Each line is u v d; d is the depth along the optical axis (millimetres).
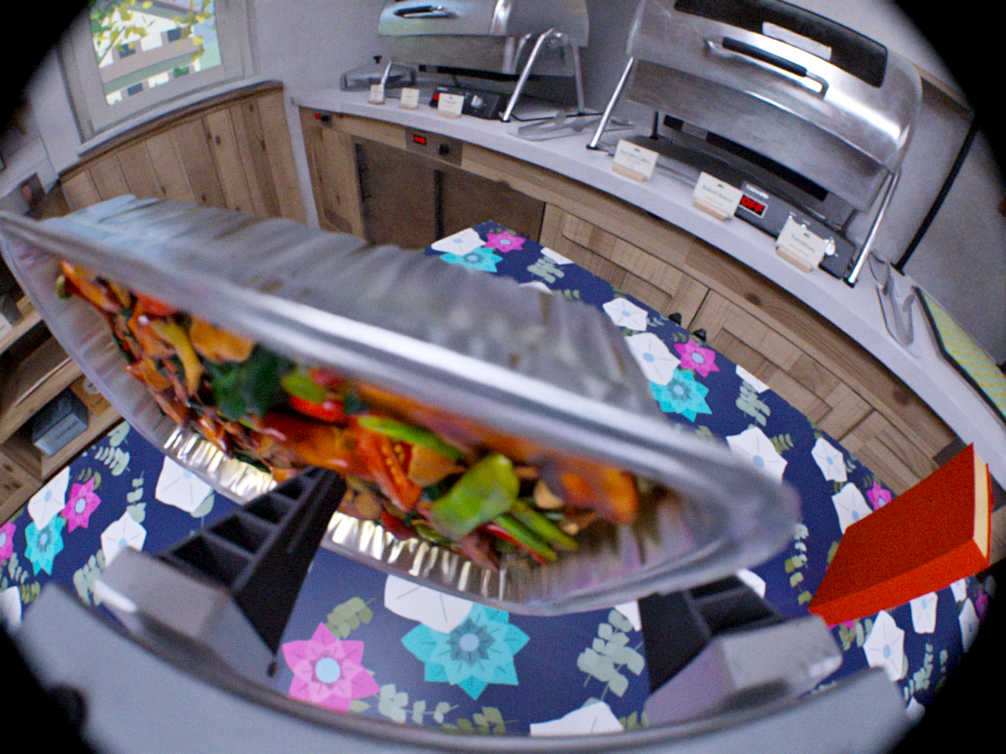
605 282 590
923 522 182
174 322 73
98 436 976
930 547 153
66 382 764
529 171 809
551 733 210
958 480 163
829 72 327
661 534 58
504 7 638
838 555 292
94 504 268
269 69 1152
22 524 215
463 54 827
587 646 259
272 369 72
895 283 577
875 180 388
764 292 581
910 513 211
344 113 1151
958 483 161
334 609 263
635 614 277
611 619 274
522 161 805
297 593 69
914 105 253
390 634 256
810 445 404
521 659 251
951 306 583
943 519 156
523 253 625
